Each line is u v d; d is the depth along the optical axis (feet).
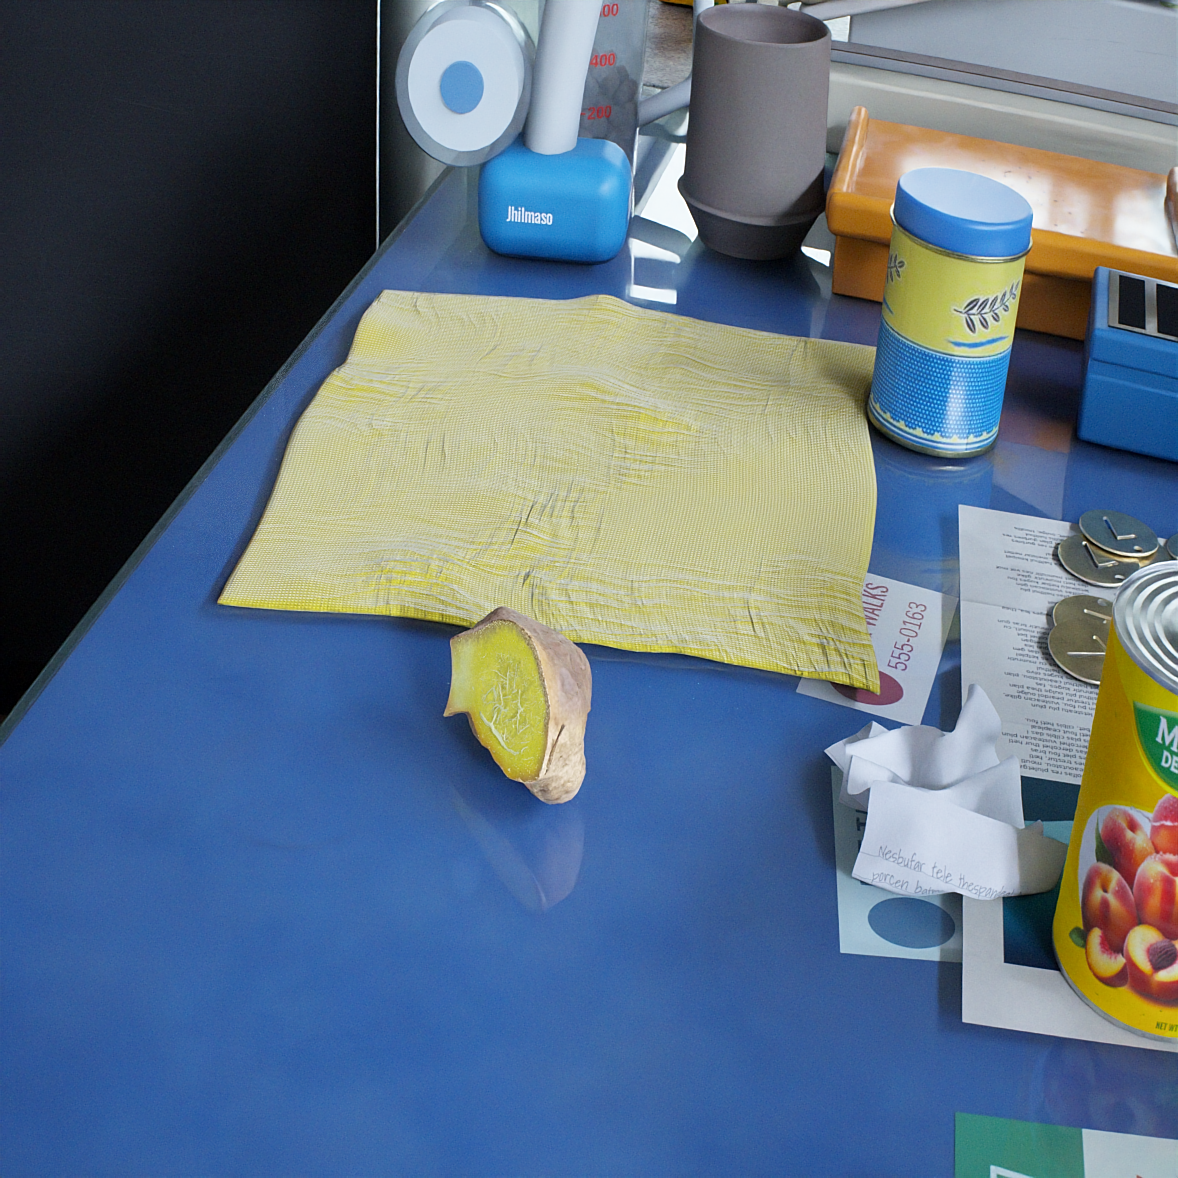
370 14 6.119
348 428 2.661
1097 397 2.710
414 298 3.047
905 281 2.627
